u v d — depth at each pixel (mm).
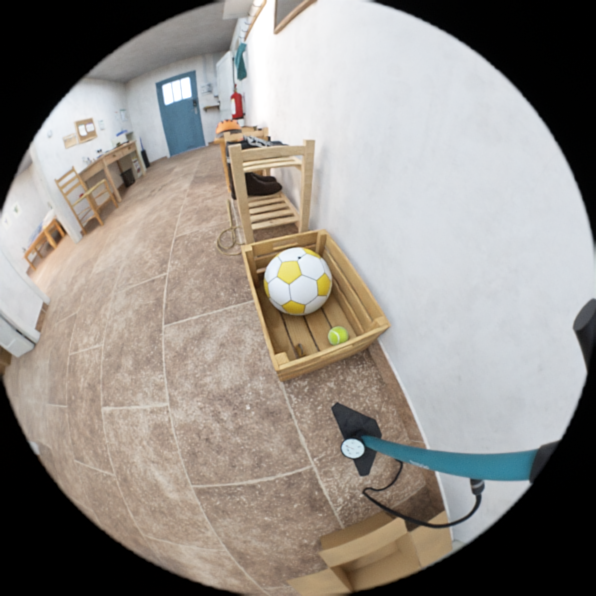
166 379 501
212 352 573
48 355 387
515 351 127
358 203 445
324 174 548
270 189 889
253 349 587
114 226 1127
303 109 469
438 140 162
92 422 315
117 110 1012
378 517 222
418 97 135
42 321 490
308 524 244
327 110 366
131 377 480
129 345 551
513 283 129
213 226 978
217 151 2404
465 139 117
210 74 1584
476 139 100
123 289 712
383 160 299
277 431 441
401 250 357
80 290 699
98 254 903
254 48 470
